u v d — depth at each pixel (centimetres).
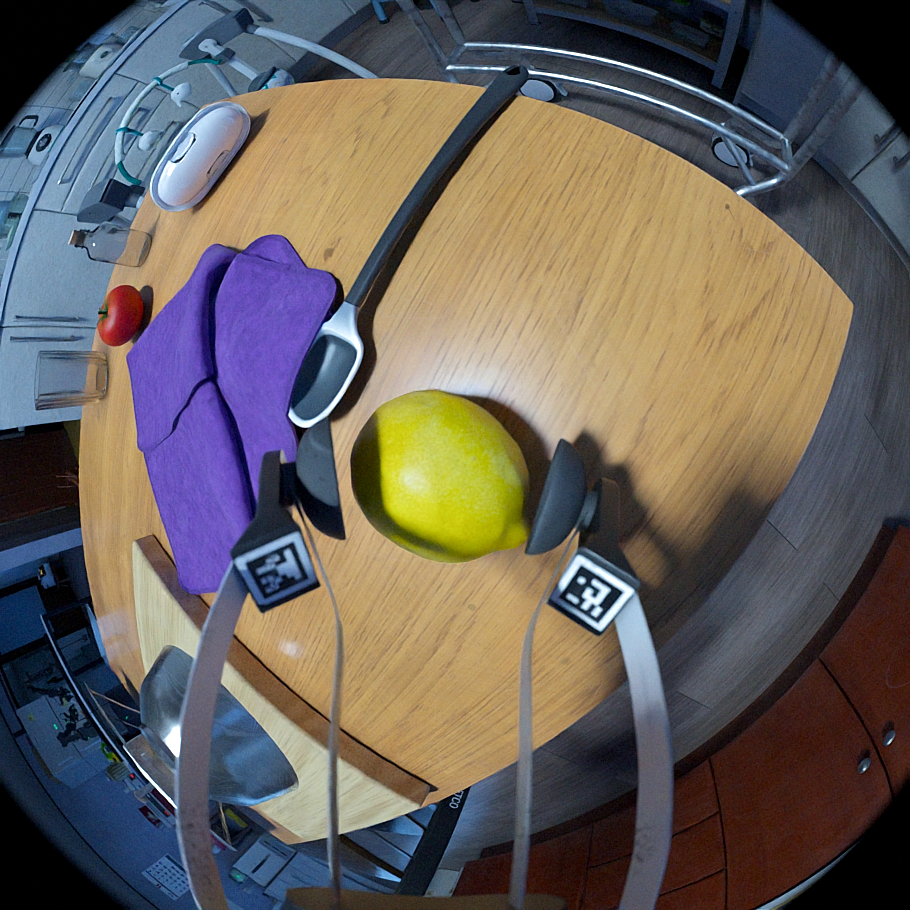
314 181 16.7
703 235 11.5
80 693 103.3
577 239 13.4
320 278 16.8
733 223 10.8
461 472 10.7
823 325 10.0
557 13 41.7
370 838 131.3
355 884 153.1
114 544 31.4
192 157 14.9
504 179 13.8
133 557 24.1
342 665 6.9
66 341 69.3
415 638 18.5
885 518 45.6
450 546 11.4
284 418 17.4
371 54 69.7
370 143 15.3
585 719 80.7
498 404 15.5
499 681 17.4
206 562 23.3
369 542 18.4
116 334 20.5
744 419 12.3
